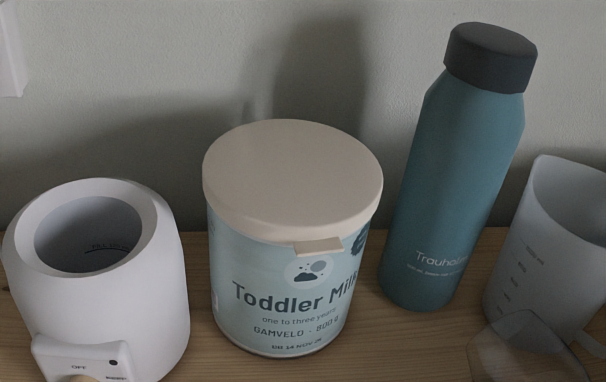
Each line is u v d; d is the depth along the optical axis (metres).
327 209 0.337
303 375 0.420
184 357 0.422
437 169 0.382
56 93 0.444
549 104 0.515
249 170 0.362
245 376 0.414
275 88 0.471
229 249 0.361
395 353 0.445
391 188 0.568
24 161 0.487
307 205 0.339
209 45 0.435
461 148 0.361
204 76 0.454
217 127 0.491
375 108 0.497
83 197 0.380
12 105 0.445
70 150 0.487
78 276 0.313
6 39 0.371
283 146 0.389
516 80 0.330
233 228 0.344
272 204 0.336
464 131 0.352
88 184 0.383
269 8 0.420
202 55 0.441
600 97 0.515
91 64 0.431
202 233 0.539
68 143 0.481
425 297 0.464
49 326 0.319
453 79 0.355
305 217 0.330
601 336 0.472
